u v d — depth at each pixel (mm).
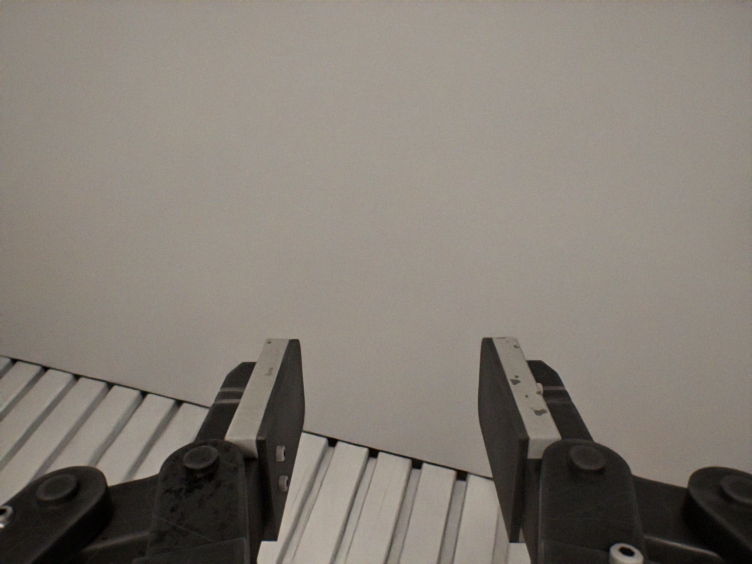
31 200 365
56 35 276
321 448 446
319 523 401
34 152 335
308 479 426
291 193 298
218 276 361
